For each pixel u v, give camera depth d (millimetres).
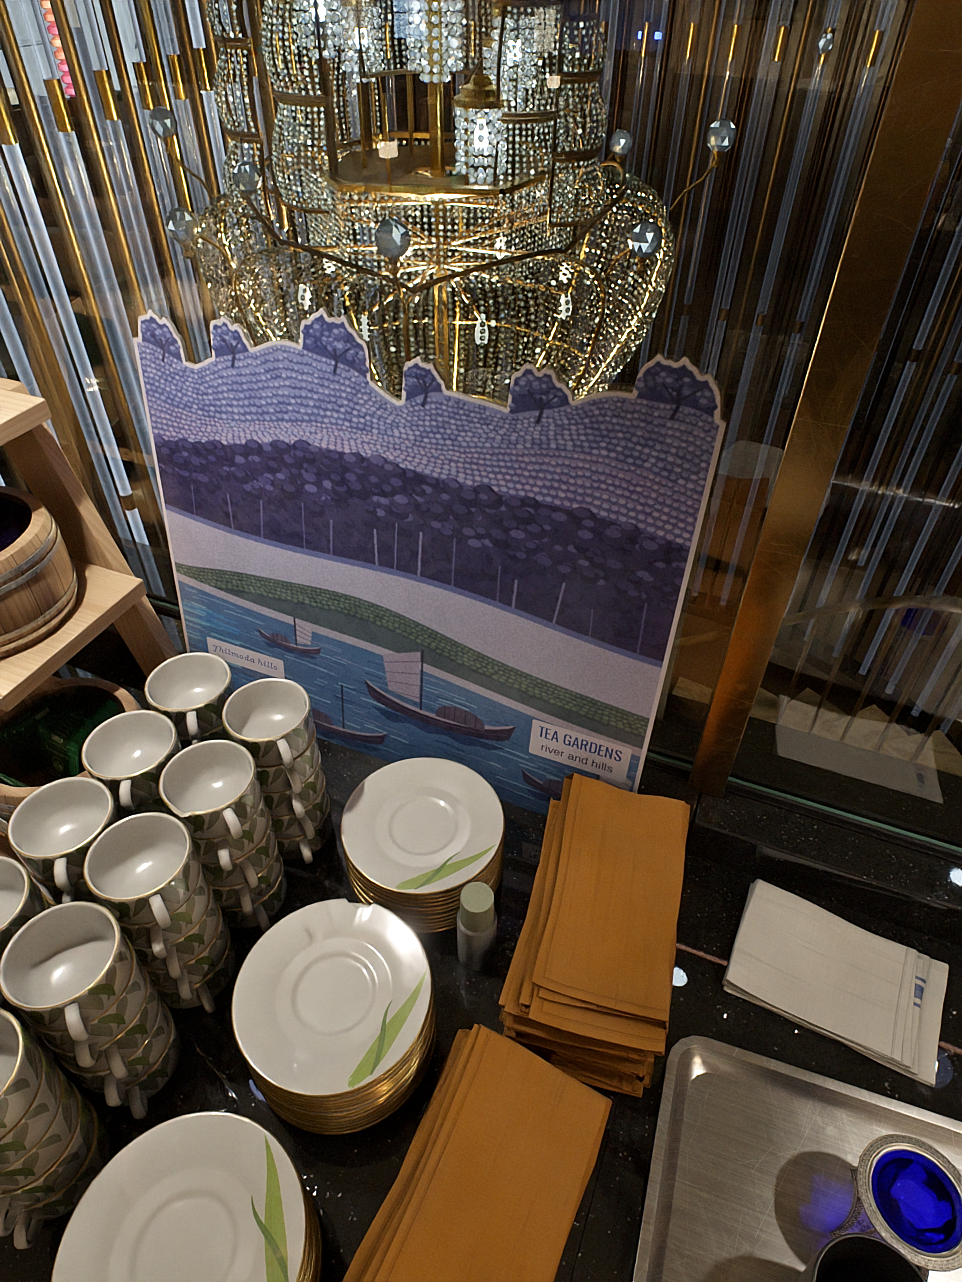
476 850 832
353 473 828
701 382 651
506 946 848
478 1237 581
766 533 691
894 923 870
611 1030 689
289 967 727
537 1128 635
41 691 949
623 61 2994
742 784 927
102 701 937
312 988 715
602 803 862
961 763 3421
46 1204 632
